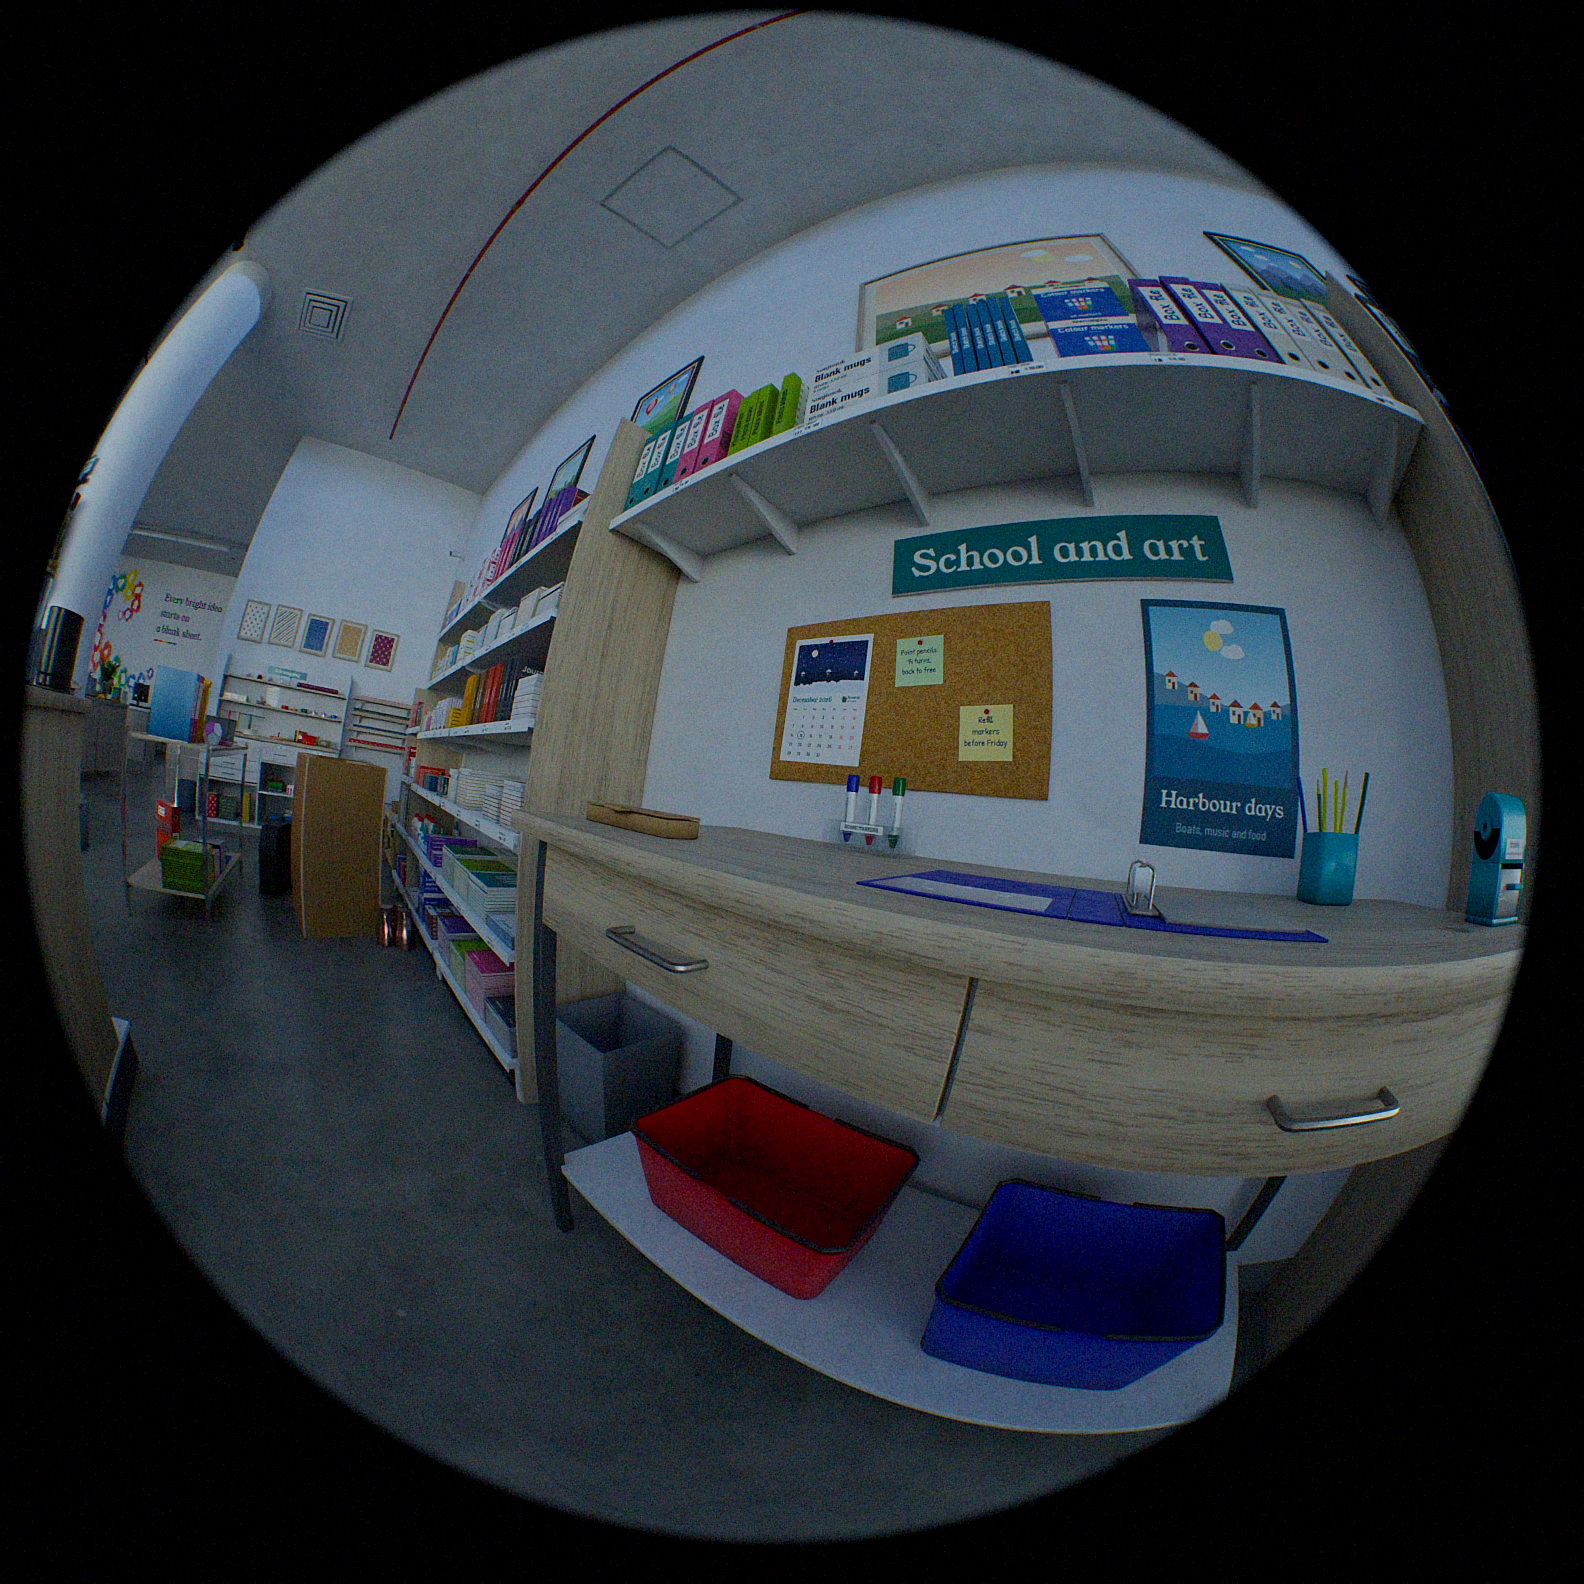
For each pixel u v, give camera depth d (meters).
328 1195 0.364
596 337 2.354
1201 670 0.565
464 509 4.278
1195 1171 0.150
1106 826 0.654
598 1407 0.186
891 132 0.625
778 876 0.409
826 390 0.776
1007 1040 0.262
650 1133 0.646
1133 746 0.638
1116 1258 0.327
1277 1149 0.111
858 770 0.945
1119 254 0.507
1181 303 0.304
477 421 3.100
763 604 1.174
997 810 0.775
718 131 0.683
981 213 0.802
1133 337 0.388
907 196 1.036
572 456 2.398
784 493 0.993
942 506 0.893
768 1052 0.375
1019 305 0.752
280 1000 0.893
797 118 0.591
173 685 0.779
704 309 1.836
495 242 1.205
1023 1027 0.257
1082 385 0.484
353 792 1.692
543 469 2.805
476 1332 0.256
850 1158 0.658
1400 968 0.074
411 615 4.026
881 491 0.934
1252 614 0.497
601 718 1.244
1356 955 0.119
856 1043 0.328
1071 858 0.684
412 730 2.453
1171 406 0.431
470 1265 0.414
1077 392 0.503
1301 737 0.438
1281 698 0.465
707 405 1.043
